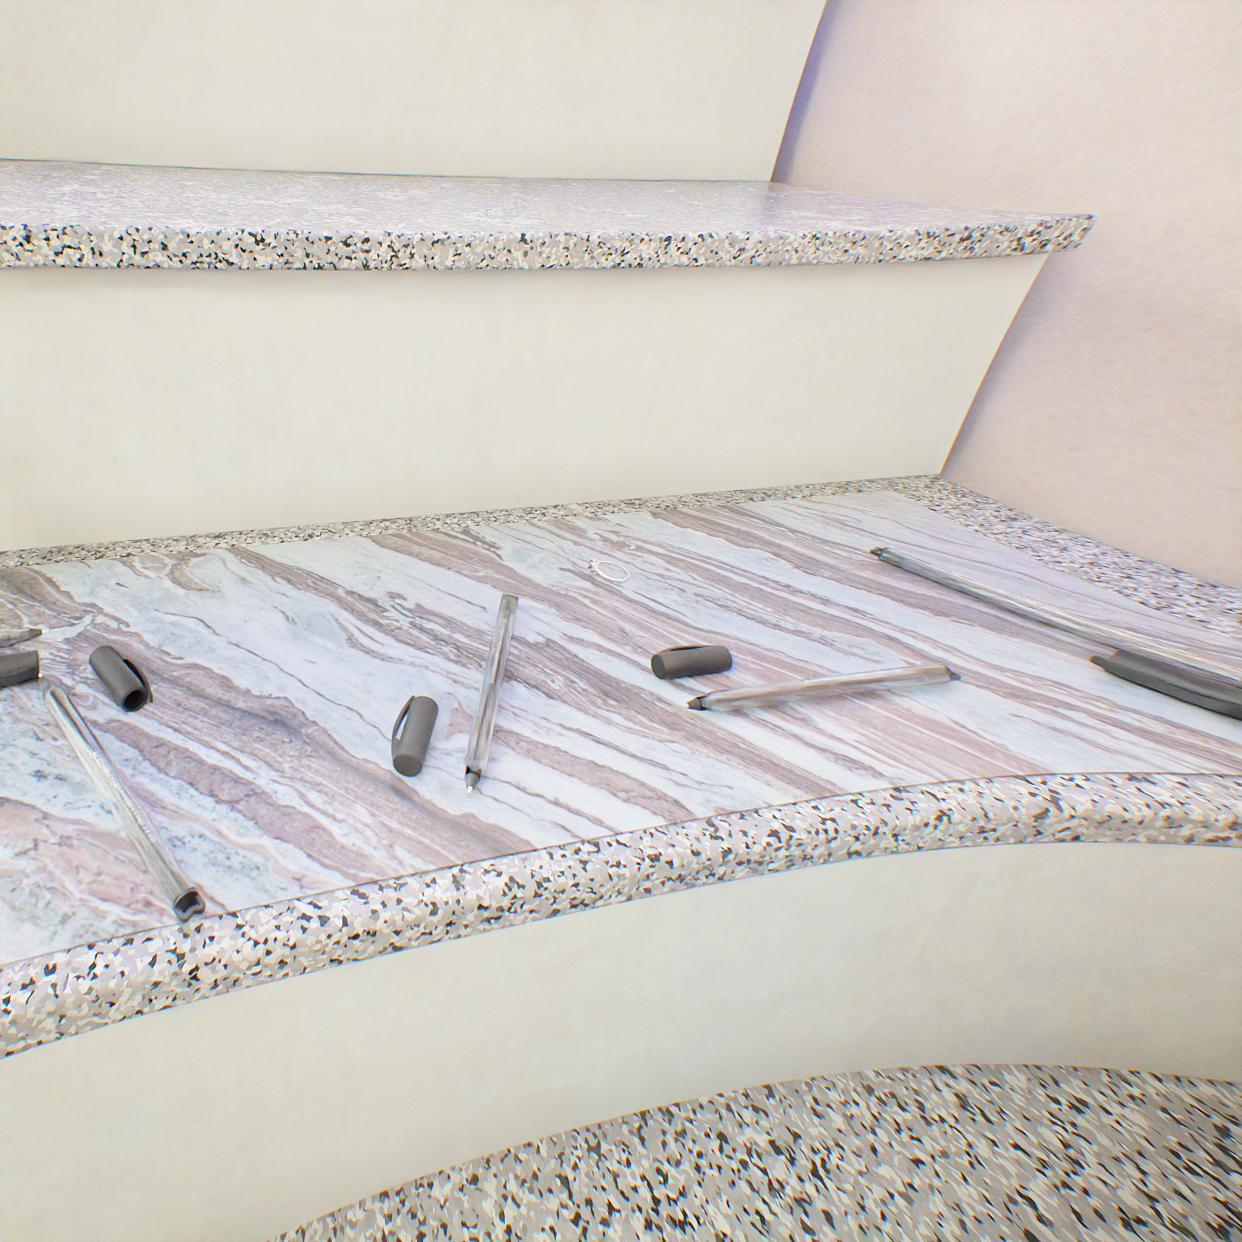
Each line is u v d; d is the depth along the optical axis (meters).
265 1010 0.310
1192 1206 0.441
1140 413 0.585
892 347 0.588
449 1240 0.370
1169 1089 0.475
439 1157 0.382
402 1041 0.341
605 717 0.379
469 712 0.376
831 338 0.571
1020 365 0.638
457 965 0.330
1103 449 0.600
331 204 0.523
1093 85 0.610
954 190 0.677
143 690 0.363
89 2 0.594
